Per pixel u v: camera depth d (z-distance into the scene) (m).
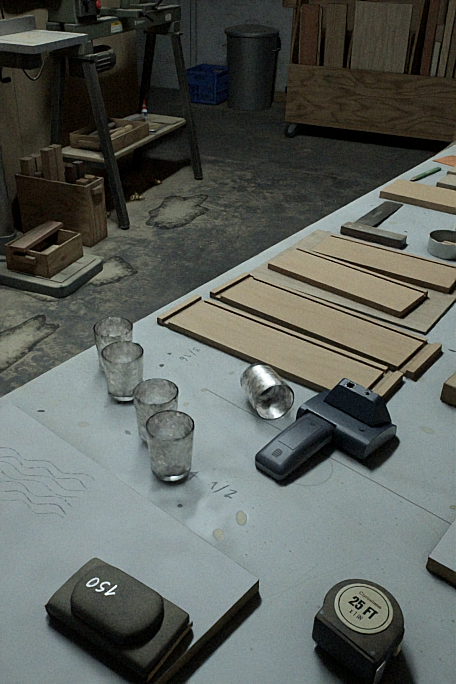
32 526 0.735
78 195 3.084
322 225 1.547
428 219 1.593
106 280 2.912
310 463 0.858
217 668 0.619
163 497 0.802
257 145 4.759
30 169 3.160
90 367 1.034
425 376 1.031
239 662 0.624
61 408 0.945
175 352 1.075
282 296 1.218
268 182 4.074
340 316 1.160
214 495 0.807
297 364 1.030
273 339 1.091
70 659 0.603
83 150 3.367
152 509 0.760
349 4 4.642
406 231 1.527
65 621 0.624
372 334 1.110
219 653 0.632
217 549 0.713
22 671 0.593
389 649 0.595
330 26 4.426
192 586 0.672
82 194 3.072
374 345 1.081
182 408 0.951
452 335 1.138
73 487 0.787
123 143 3.393
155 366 1.040
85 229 3.163
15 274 2.821
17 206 3.354
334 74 4.582
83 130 3.460
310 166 4.365
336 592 0.641
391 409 0.959
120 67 3.918
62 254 2.823
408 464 0.861
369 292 1.226
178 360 1.055
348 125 4.701
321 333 1.110
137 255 3.138
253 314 1.183
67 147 3.406
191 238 3.321
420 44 4.500
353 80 4.551
